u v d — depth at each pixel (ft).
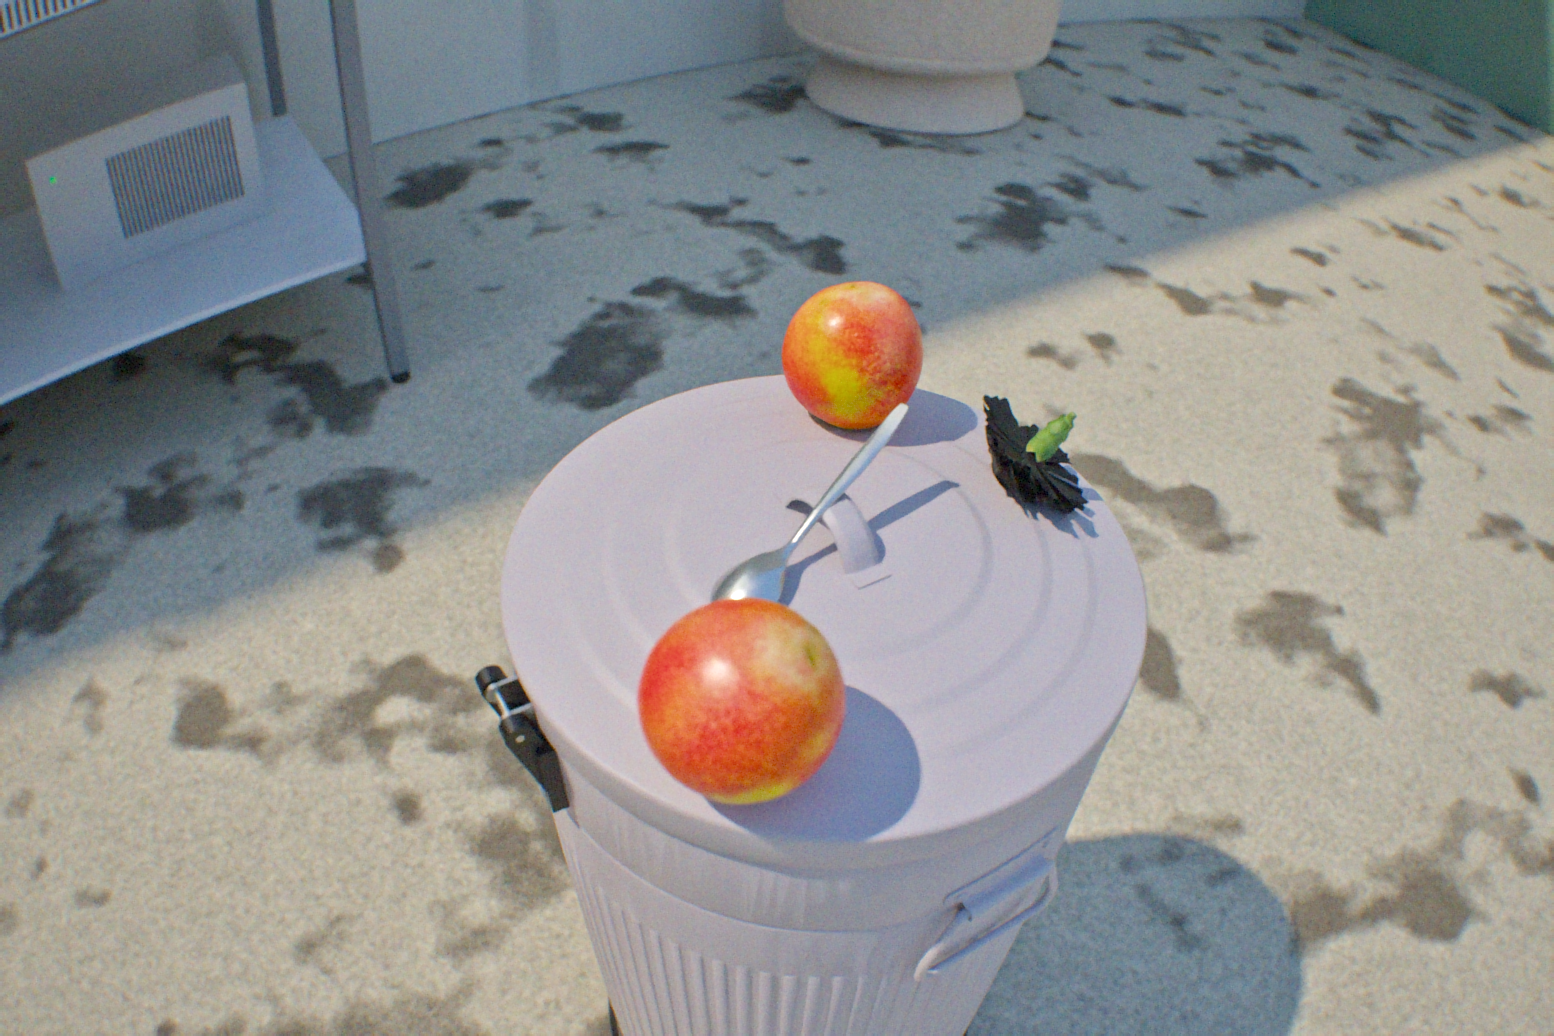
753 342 5.552
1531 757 3.549
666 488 1.695
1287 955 2.966
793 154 7.625
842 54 7.678
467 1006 2.774
